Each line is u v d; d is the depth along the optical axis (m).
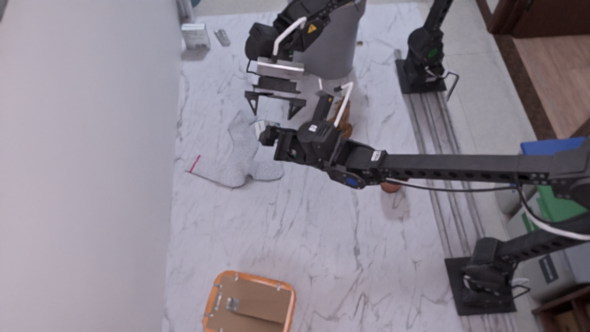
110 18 0.861
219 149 1.290
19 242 0.520
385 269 1.102
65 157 0.643
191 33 1.424
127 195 0.882
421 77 1.304
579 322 1.682
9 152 0.514
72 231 0.648
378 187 1.216
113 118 0.838
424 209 1.180
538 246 0.773
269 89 0.943
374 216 1.173
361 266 1.107
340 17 1.169
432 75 1.305
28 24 0.573
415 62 1.306
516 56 2.618
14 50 0.538
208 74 1.434
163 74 1.228
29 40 0.573
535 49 2.643
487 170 0.669
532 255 0.806
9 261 0.500
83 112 0.712
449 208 1.179
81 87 0.712
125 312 0.830
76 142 0.681
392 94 1.374
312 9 0.877
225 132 1.319
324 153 0.839
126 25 0.951
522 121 2.390
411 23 1.525
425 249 1.125
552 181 0.596
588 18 2.571
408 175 0.785
